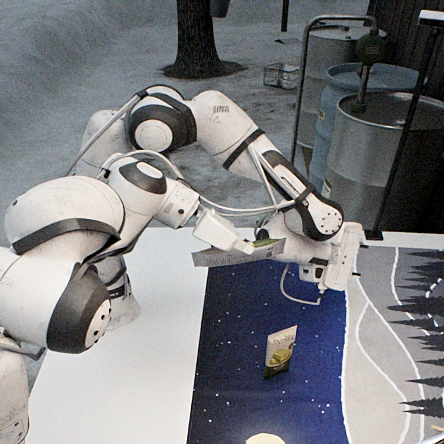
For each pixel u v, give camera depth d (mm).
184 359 1246
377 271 1443
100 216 520
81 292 478
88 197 506
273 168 874
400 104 2060
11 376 492
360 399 1145
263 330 1299
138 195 726
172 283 1440
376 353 1234
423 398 1134
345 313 1330
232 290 1407
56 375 1230
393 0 2959
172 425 1120
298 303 1362
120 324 1327
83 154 828
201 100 801
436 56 2324
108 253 764
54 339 489
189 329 1314
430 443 1024
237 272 1460
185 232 1609
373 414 1117
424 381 1172
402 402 1134
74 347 502
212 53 5132
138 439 1100
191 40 4944
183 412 1142
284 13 6385
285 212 1025
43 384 1213
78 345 502
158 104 776
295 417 1120
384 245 1528
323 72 3066
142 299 1400
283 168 880
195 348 1269
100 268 1142
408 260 1475
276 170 879
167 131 790
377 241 1543
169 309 1367
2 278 464
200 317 1342
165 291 1418
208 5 4596
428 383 1168
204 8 4648
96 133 810
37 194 466
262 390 1169
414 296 1367
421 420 1101
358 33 2995
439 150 1949
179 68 5262
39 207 463
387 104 2060
